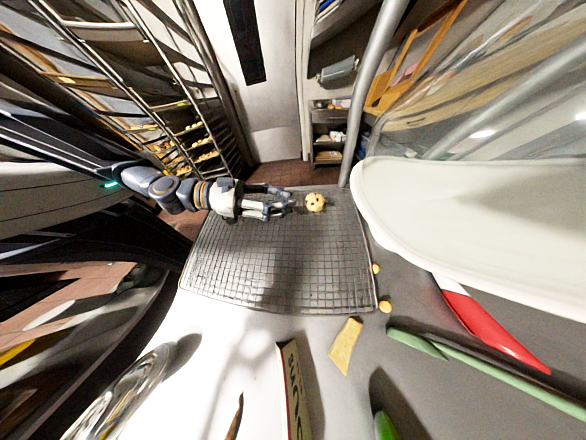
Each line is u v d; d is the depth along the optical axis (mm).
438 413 123
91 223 406
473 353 139
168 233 650
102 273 1368
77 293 1257
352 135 205
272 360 150
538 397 119
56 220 274
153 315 965
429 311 155
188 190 195
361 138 1509
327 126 1554
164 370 151
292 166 2054
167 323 199
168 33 1032
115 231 436
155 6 809
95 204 297
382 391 127
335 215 296
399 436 116
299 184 1746
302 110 1412
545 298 89
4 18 1156
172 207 202
